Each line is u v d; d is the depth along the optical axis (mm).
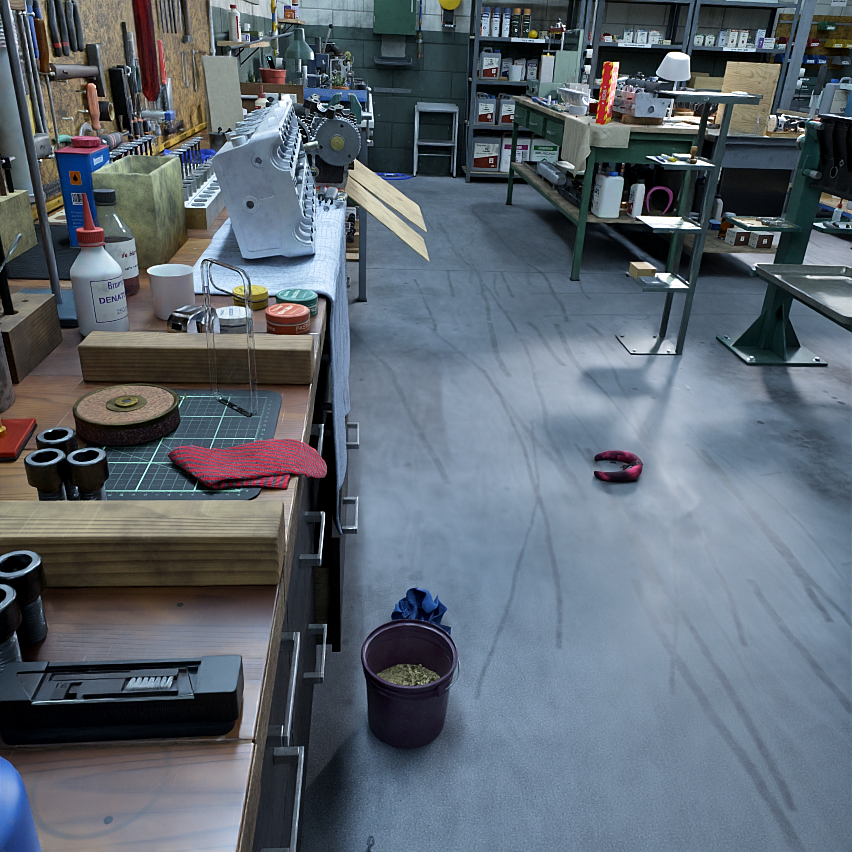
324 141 1963
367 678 1481
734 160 4415
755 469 2597
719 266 5090
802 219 3363
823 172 3123
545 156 7775
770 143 4348
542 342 3632
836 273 3415
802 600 1978
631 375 3307
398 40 7591
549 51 6052
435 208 6480
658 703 1643
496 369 3303
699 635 1841
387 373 3212
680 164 3169
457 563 2054
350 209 4868
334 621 1573
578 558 2098
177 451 713
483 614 1874
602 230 5964
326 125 1946
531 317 3963
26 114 973
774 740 1569
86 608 539
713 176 3200
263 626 529
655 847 1347
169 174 1359
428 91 7814
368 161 8076
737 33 7334
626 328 3868
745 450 2719
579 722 1587
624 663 1746
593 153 4305
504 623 1849
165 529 550
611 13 7614
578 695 1653
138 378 882
